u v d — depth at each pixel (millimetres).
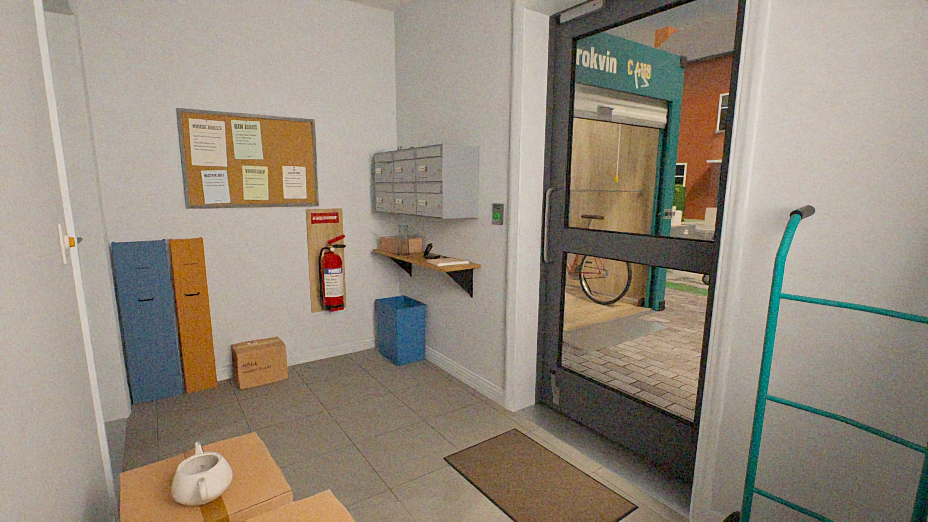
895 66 1113
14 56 1004
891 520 1204
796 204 1316
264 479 1128
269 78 2814
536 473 1961
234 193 2790
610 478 1937
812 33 1244
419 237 3218
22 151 984
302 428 2332
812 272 1300
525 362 2502
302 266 3110
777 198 1355
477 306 2708
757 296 1427
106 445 1529
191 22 2542
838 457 1290
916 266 1117
